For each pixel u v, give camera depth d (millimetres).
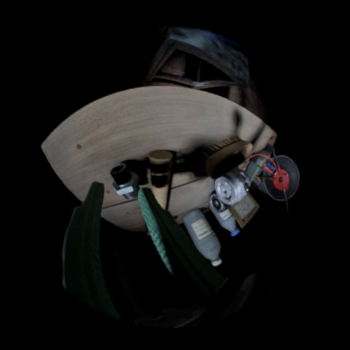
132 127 76
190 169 151
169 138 99
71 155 59
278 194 267
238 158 109
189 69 299
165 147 106
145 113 70
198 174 169
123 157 94
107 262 305
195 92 65
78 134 51
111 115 58
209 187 231
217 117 95
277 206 464
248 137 149
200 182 193
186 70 306
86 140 61
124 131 75
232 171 156
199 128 102
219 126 107
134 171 113
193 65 265
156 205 62
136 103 60
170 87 57
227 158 99
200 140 116
